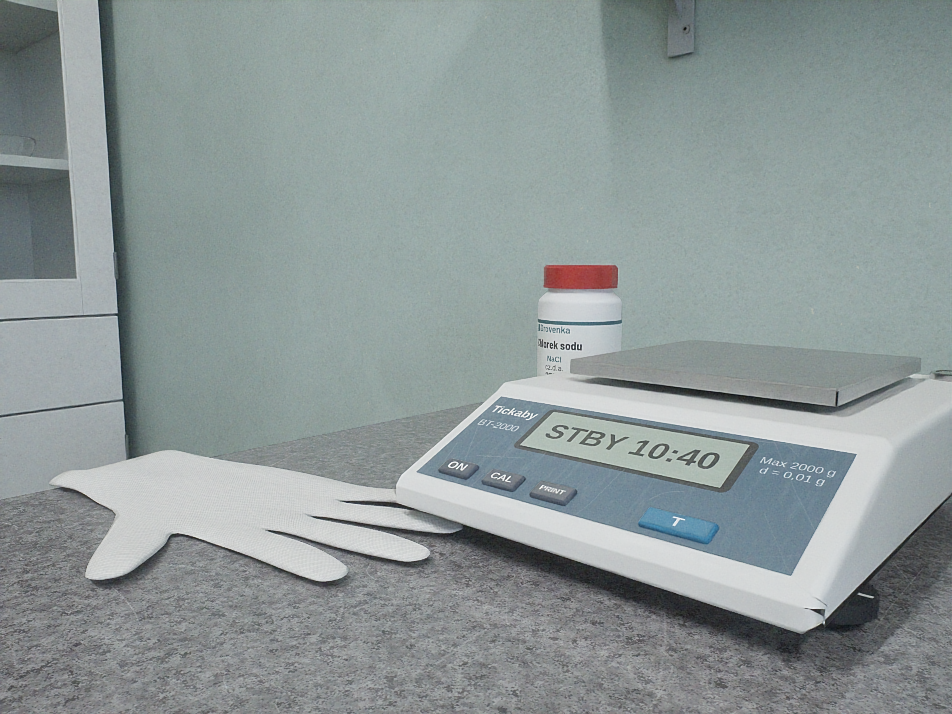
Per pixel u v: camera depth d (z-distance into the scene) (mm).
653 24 686
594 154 741
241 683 223
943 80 541
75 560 313
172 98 1290
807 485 264
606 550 269
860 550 246
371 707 211
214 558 315
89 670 230
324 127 1021
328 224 1036
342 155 1001
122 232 1474
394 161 935
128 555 300
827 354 414
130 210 1441
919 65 550
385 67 929
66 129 1357
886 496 263
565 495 294
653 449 307
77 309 1393
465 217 864
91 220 1397
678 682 224
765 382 325
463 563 311
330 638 249
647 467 298
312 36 1019
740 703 213
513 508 300
